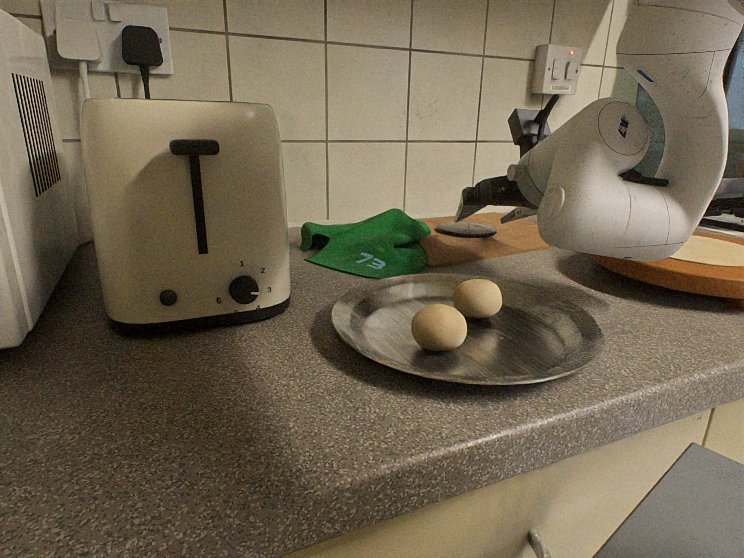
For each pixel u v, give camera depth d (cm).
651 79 40.3
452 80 86.0
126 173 35.7
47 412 30.2
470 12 83.5
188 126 36.6
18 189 38.3
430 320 37.4
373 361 37.5
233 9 68.7
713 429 44.0
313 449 27.5
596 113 44.5
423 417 30.6
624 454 39.1
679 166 45.2
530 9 88.1
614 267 54.3
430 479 27.7
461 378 32.1
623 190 43.5
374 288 48.9
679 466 28.8
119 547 21.2
